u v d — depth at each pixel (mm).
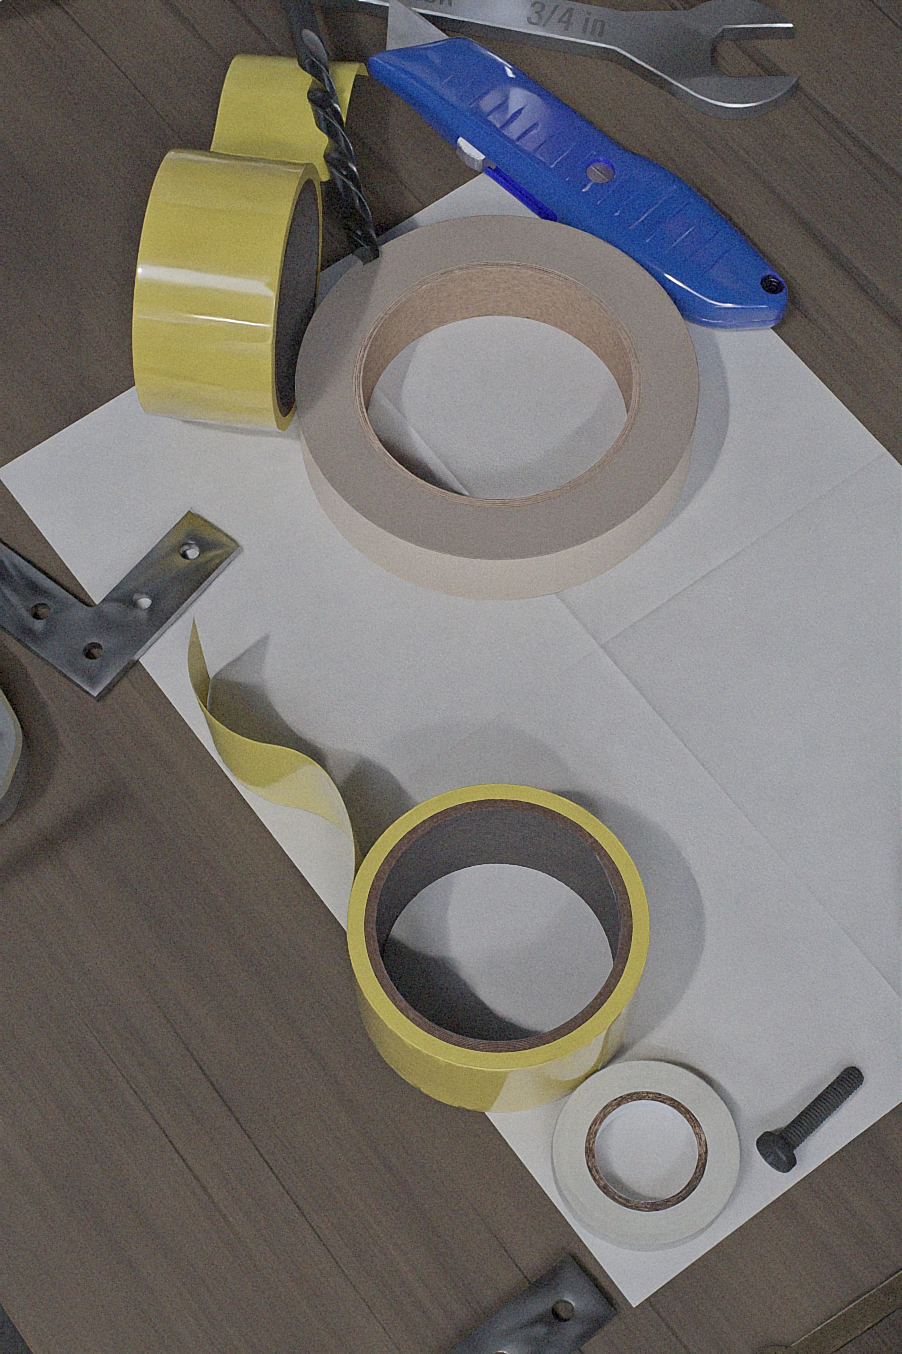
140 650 686
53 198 758
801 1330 610
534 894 659
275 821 669
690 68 768
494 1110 631
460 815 628
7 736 660
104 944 655
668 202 730
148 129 769
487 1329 607
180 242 661
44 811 671
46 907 659
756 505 709
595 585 699
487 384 727
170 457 718
